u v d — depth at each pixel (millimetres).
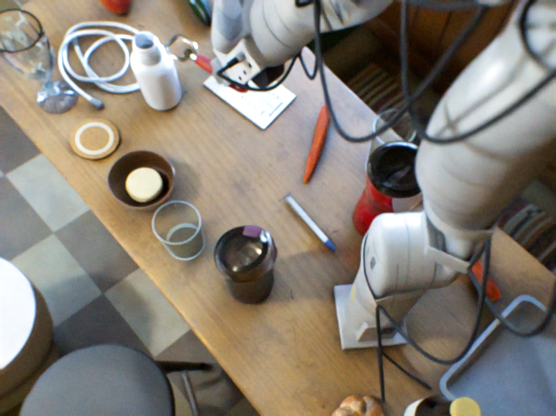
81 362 1148
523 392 875
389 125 381
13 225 1972
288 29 587
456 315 921
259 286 837
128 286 1897
